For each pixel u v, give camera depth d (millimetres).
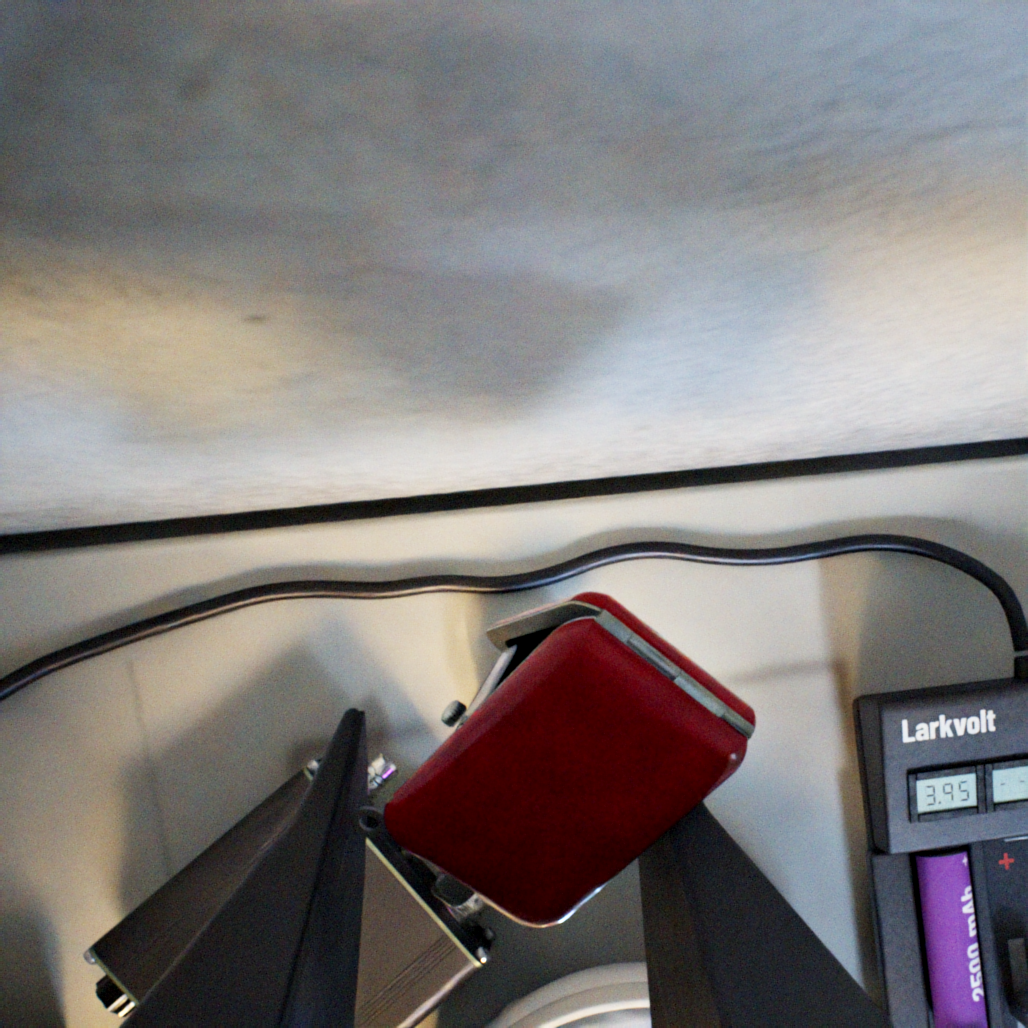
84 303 181
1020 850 425
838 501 438
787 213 177
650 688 160
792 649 434
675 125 142
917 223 188
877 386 319
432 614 417
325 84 122
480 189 154
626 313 221
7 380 218
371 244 170
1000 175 171
